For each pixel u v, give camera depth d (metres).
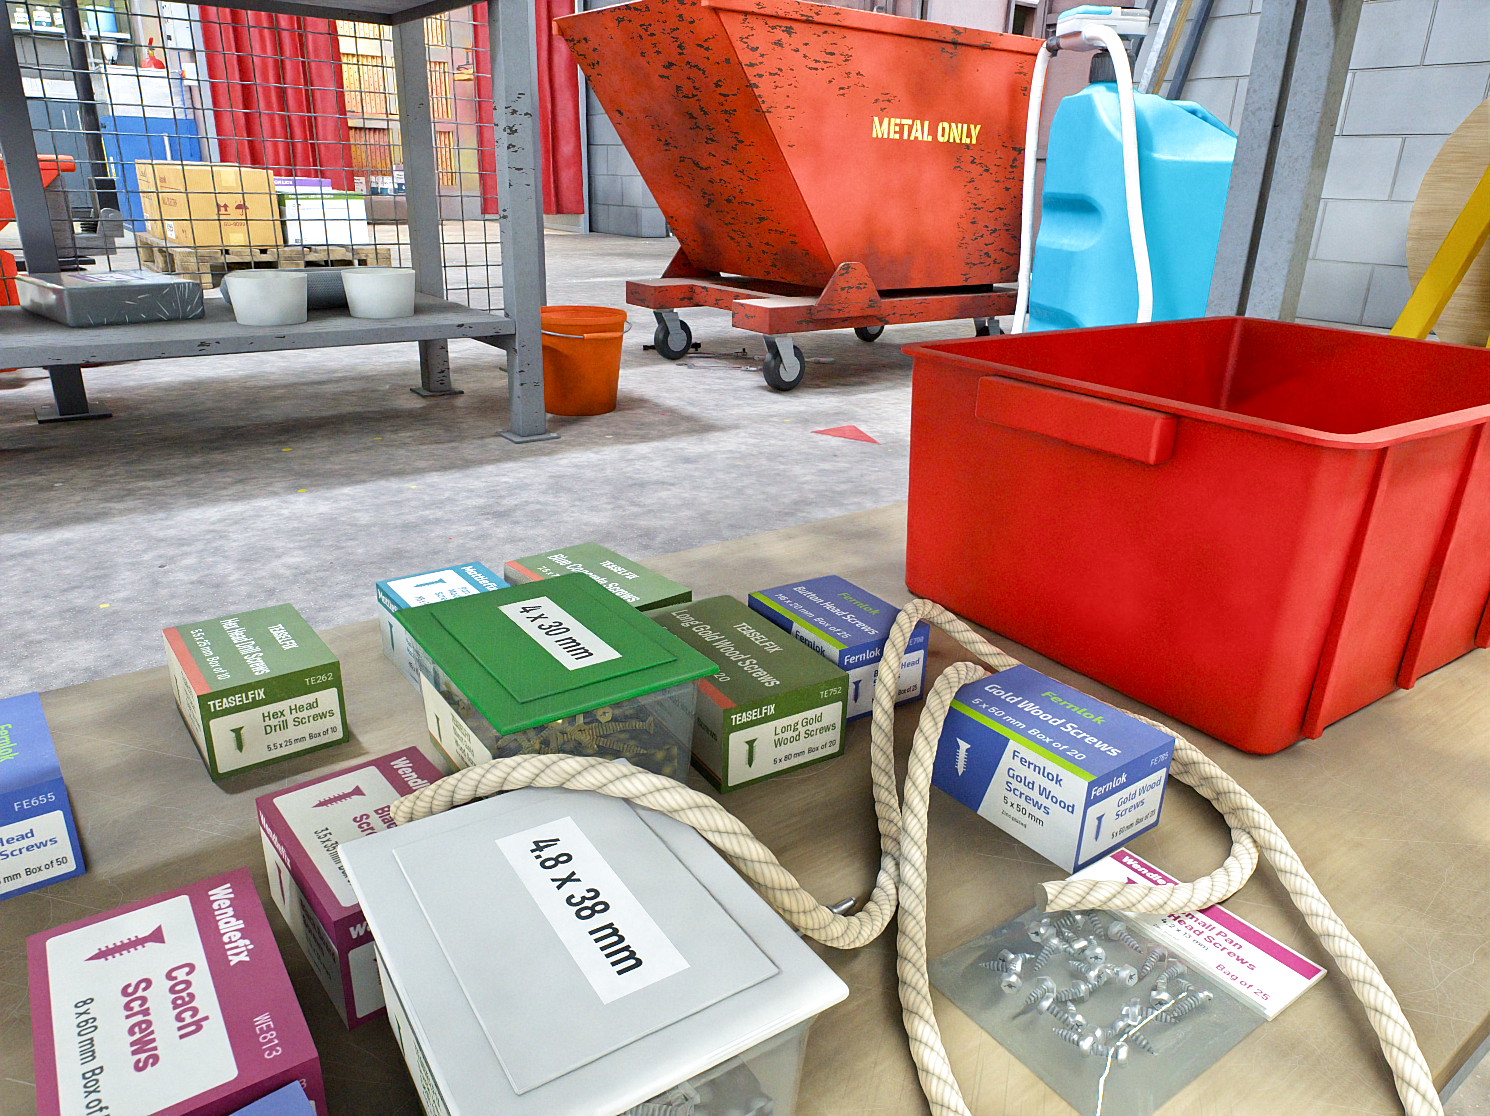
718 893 0.285
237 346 1.537
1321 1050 0.338
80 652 1.019
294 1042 0.274
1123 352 0.776
